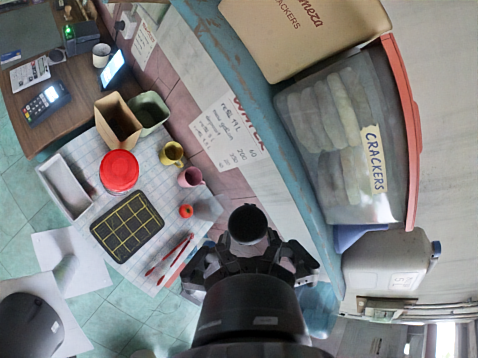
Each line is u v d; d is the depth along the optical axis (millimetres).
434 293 338
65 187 324
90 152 399
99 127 386
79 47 312
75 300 574
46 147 292
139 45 411
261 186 550
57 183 305
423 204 257
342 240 289
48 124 285
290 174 198
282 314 66
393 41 71
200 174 624
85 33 290
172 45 365
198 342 59
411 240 237
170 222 577
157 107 531
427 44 105
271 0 120
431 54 110
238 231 201
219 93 405
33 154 248
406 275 216
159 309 1003
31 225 486
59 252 595
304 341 58
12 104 171
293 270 862
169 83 470
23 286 144
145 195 523
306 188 219
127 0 147
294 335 56
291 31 137
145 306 933
